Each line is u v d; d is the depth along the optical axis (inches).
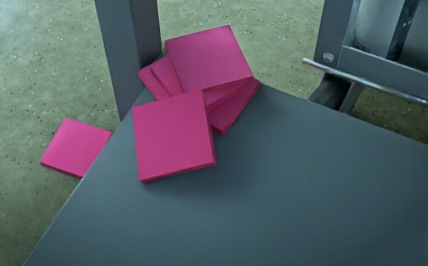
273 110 24.34
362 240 20.38
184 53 24.66
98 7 24.13
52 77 36.23
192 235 20.65
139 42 24.80
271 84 35.52
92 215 21.25
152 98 24.90
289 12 39.80
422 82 27.04
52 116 34.18
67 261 20.08
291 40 38.00
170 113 22.75
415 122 33.38
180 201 21.57
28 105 34.76
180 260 20.03
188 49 24.82
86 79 36.07
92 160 31.63
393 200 21.41
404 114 33.78
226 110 23.94
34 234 29.17
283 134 23.51
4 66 36.93
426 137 32.66
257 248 20.27
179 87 23.84
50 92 35.41
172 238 20.59
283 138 23.38
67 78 36.15
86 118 34.03
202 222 20.98
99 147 32.18
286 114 24.19
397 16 26.66
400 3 26.04
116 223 21.01
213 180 22.14
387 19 26.89
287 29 38.70
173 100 22.99
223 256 20.10
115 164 22.71
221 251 20.22
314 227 20.76
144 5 24.08
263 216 21.09
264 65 36.57
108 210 21.37
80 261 20.07
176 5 40.50
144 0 23.92
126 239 20.59
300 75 35.96
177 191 21.85
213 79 23.69
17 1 41.10
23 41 38.40
